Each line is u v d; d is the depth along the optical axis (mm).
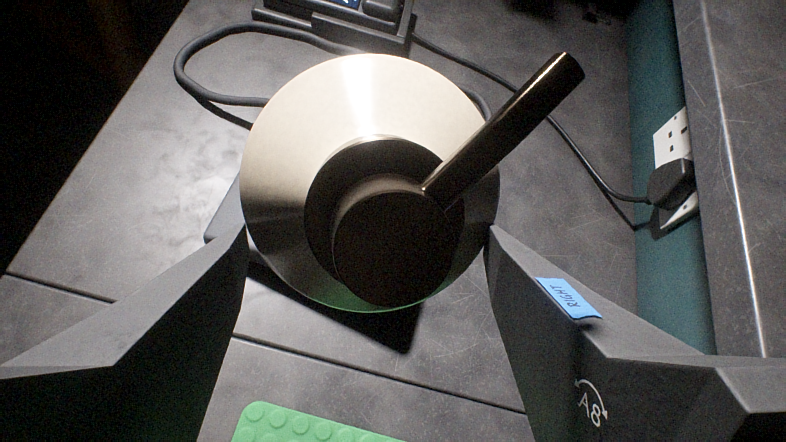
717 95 368
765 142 352
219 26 604
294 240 114
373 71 113
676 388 61
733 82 377
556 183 626
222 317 107
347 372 459
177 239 480
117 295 443
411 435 446
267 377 441
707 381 56
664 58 669
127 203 485
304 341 463
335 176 89
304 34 632
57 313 425
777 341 271
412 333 491
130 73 1143
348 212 70
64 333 77
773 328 275
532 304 99
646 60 717
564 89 74
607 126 698
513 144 74
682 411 60
